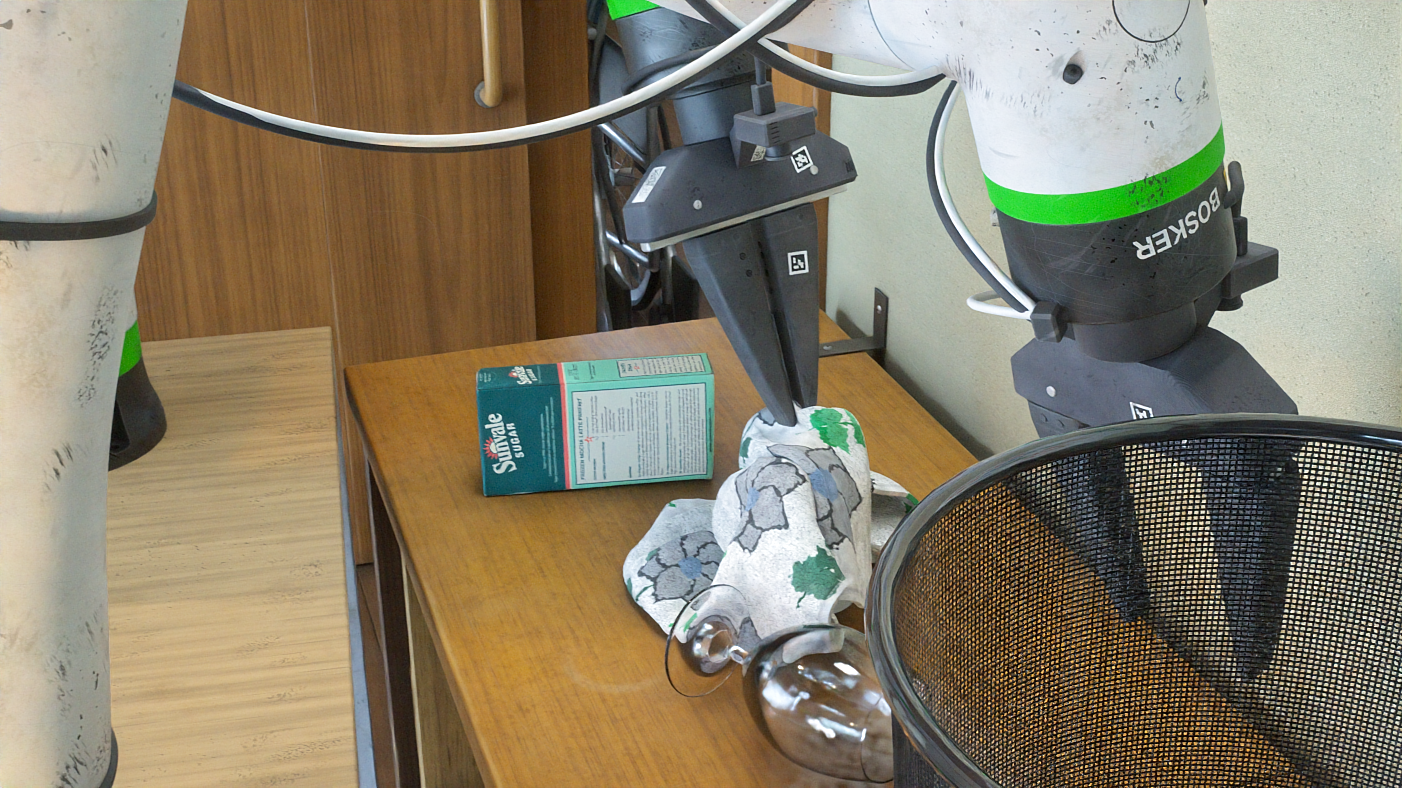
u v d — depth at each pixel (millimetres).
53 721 500
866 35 784
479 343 2895
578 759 1026
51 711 499
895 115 1476
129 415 1329
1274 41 975
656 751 1033
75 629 503
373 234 2762
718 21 700
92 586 510
